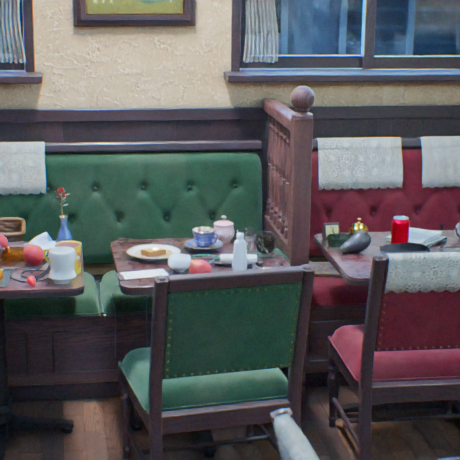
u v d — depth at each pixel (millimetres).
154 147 4554
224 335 3270
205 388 3414
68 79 4519
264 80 4513
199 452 3864
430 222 4751
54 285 3595
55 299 4173
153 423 3315
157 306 3154
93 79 4534
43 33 4457
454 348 3567
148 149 4552
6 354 3899
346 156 4673
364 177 4679
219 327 3251
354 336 3847
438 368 3649
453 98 4793
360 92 4722
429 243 4101
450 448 3921
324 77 4548
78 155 4518
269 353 3349
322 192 4668
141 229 4561
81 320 4193
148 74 4564
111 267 4697
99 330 4209
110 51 4516
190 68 4584
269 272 3214
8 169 4451
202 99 4625
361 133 4761
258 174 4630
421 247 4036
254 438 3704
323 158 4650
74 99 4543
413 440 3981
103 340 4226
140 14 4482
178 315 3193
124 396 3743
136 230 4558
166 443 3930
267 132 4696
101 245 4545
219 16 4549
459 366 3660
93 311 4185
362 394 3571
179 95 4605
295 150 4015
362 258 3955
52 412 4176
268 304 3264
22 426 3962
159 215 4571
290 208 4097
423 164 4712
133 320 4225
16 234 4184
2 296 3544
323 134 4736
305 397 4347
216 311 3221
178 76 4585
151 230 4570
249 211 4631
